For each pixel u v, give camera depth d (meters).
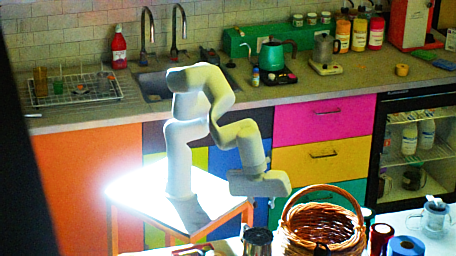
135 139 4.122
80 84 4.188
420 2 4.533
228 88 2.915
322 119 4.328
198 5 4.562
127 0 4.456
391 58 4.583
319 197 4.530
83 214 4.230
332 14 4.775
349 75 4.403
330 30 4.673
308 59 4.582
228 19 4.638
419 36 4.620
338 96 4.266
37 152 4.027
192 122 3.307
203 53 4.505
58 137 4.020
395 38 4.689
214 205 3.367
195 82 2.936
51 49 4.470
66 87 4.314
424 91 4.456
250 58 4.387
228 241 3.164
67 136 4.029
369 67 4.486
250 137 2.722
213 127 2.817
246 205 3.425
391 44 4.747
